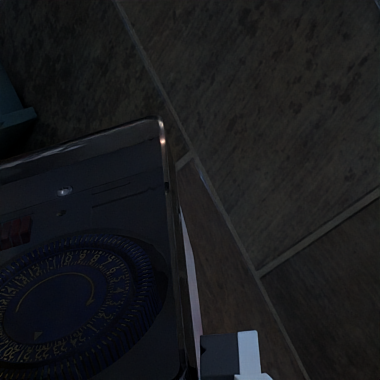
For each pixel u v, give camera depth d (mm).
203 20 1450
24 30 1730
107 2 1575
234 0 1403
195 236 1569
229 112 1459
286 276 1461
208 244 1554
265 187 1447
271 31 1372
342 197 1358
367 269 1360
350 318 1400
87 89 1657
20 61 1758
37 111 1760
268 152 1427
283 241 1448
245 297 1528
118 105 1615
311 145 1373
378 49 1265
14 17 1740
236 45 1420
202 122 1500
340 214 1372
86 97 1663
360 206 1346
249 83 1420
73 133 1708
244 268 1514
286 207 1429
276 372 1522
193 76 1489
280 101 1390
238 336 226
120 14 1564
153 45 1530
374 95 1286
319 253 1409
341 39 1299
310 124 1365
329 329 1430
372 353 1388
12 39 1758
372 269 1354
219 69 1452
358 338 1399
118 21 1569
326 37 1314
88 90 1656
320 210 1389
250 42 1401
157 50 1527
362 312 1383
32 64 1738
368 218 1338
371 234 1341
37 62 1727
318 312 1436
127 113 1605
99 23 1599
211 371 216
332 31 1305
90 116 1668
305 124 1371
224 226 1522
